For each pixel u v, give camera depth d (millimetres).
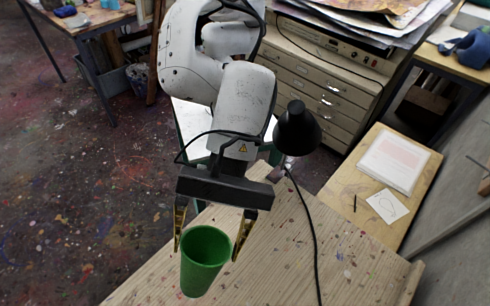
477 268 475
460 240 601
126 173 1788
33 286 1337
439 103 2026
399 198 1086
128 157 1872
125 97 2265
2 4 3167
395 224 1012
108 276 1386
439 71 1409
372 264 635
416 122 2275
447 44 1494
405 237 1024
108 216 1591
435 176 1222
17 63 2470
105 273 1394
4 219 1542
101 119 2087
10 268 1382
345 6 1485
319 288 589
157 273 594
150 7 1598
